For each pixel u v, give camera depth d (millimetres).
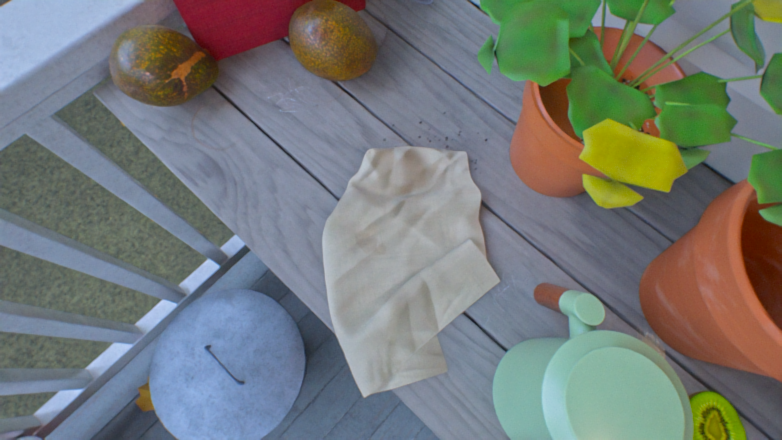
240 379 831
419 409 358
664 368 266
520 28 271
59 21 420
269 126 444
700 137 265
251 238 404
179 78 402
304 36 394
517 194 425
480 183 428
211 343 852
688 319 320
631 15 311
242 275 1249
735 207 271
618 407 255
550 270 400
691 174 436
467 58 478
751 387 370
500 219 423
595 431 251
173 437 1107
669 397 258
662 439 250
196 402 819
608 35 356
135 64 377
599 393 257
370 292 385
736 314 262
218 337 857
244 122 445
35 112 455
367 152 396
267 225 409
